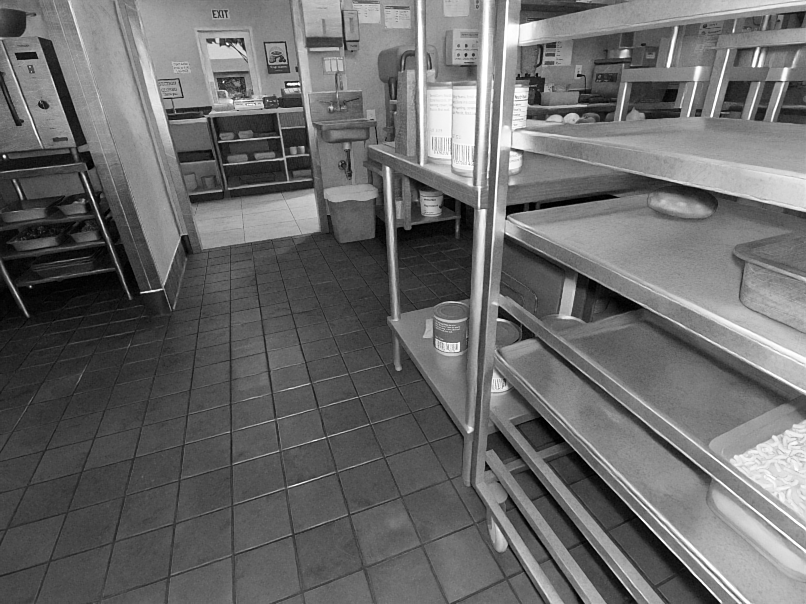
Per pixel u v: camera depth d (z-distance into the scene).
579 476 1.244
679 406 0.739
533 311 1.414
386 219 1.430
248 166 5.219
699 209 0.735
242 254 3.039
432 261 2.790
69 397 1.649
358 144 3.192
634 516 1.122
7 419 1.540
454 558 1.041
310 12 2.593
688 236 0.684
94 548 1.085
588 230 0.725
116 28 2.265
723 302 0.481
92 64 1.742
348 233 3.150
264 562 1.046
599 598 0.726
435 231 3.354
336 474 1.286
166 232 2.561
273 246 3.174
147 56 2.487
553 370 0.847
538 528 0.829
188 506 1.196
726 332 0.398
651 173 0.441
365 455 1.348
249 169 5.239
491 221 0.722
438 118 0.953
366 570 1.023
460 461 1.313
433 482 1.247
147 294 2.161
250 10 7.254
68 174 2.603
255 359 1.849
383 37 2.926
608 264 0.533
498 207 0.706
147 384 1.712
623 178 0.864
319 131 3.049
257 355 1.876
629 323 0.994
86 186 2.104
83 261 2.282
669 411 0.730
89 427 1.494
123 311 2.304
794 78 1.000
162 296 2.194
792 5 0.296
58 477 1.297
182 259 2.858
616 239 0.681
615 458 0.644
